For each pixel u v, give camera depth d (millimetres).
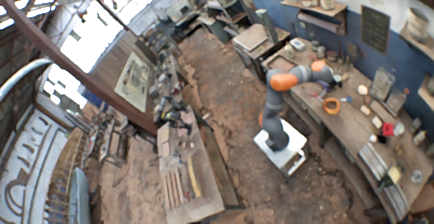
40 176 4980
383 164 605
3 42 1642
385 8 418
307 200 1496
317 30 1458
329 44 1414
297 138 1402
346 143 952
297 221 1414
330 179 1452
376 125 807
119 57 3106
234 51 4191
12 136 3990
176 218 1532
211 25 4140
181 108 2435
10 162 3257
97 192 4265
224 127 2943
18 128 4633
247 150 2416
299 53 1748
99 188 4494
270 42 2189
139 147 4327
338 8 827
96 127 5904
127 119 2845
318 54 1515
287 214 1542
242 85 3279
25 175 3967
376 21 580
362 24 753
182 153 2062
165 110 2814
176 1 5970
